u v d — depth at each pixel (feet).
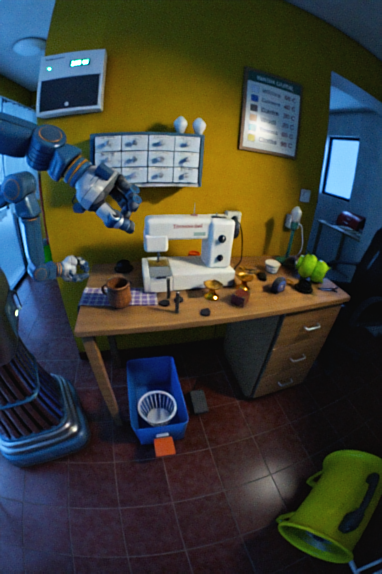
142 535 1.846
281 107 3.192
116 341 4.816
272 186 3.979
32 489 2.033
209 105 3.013
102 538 1.675
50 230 3.336
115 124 2.837
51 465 2.537
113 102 2.649
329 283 3.623
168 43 2.311
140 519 2.079
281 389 4.235
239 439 3.464
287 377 4.025
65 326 5.723
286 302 3.034
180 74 2.647
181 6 1.937
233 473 2.879
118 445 3.181
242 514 2.224
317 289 3.409
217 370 4.938
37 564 0.913
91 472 2.633
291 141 3.559
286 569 1.273
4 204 1.768
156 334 4.994
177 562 1.503
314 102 3.255
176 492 2.556
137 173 2.803
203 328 5.259
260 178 3.848
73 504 2.054
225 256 3.195
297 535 1.628
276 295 3.183
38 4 1.505
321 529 1.245
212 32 2.309
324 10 1.894
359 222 7.846
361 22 1.780
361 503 1.270
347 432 3.340
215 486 2.675
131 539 1.758
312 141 3.673
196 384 4.567
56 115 2.416
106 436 3.293
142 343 5.026
